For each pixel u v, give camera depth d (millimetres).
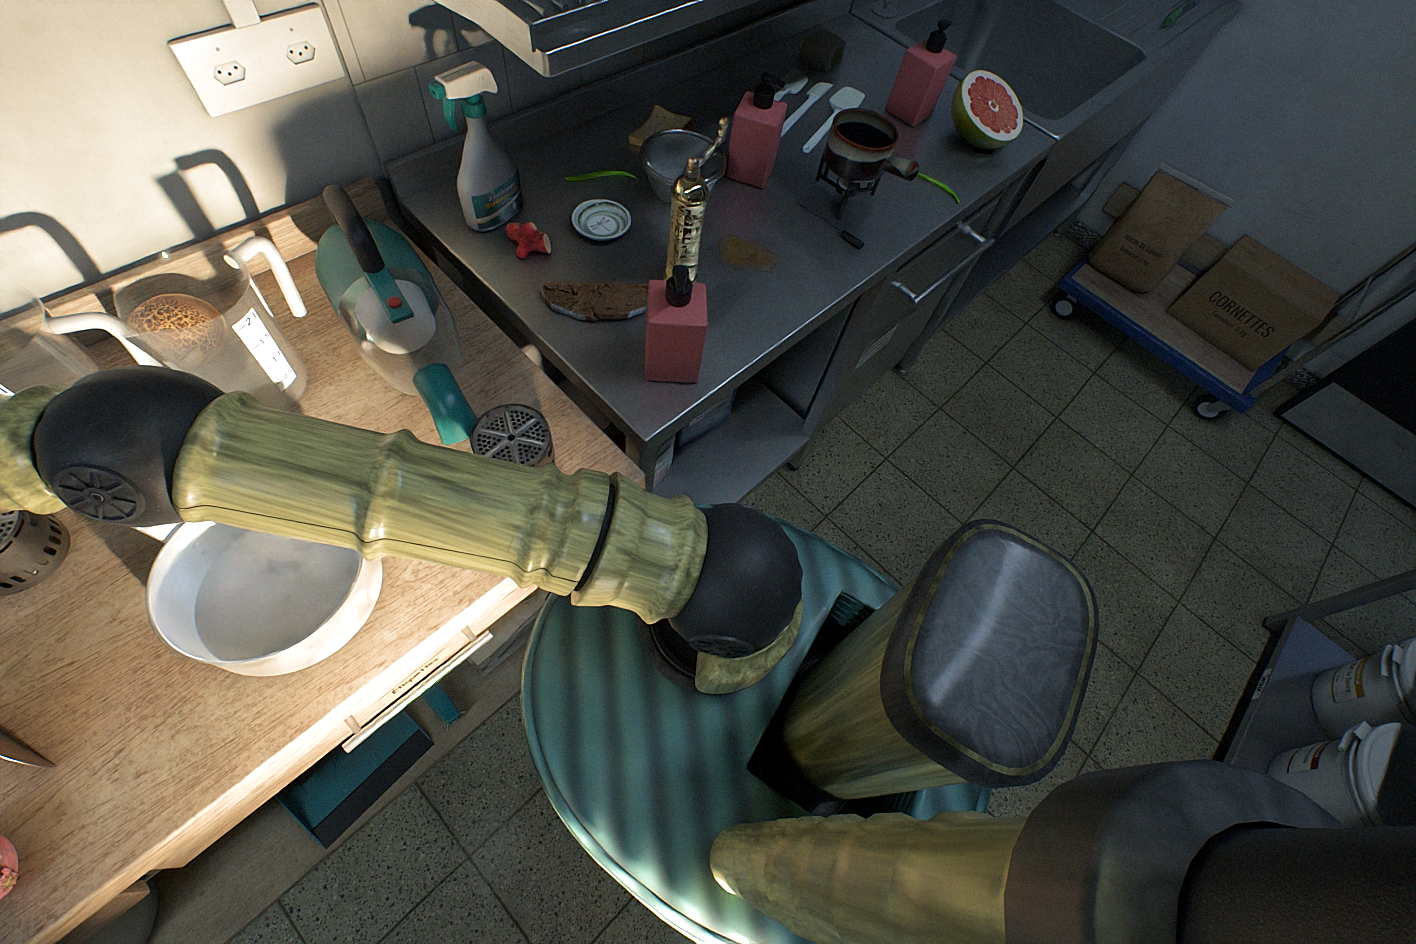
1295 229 2175
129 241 837
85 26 675
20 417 361
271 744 659
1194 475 2144
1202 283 2151
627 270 1035
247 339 739
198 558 714
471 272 995
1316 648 1739
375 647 719
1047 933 96
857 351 1559
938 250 1467
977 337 2334
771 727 684
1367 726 1370
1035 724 332
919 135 1343
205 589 720
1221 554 1997
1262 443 2259
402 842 1350
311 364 892
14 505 376
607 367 933
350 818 1230
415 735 1311
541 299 981
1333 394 2163
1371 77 1852
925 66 1260
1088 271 2346
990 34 1924
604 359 939
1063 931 93
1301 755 1488
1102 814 98
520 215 1066
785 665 587
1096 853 94
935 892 147
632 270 1036
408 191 1047
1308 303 2002
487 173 964
